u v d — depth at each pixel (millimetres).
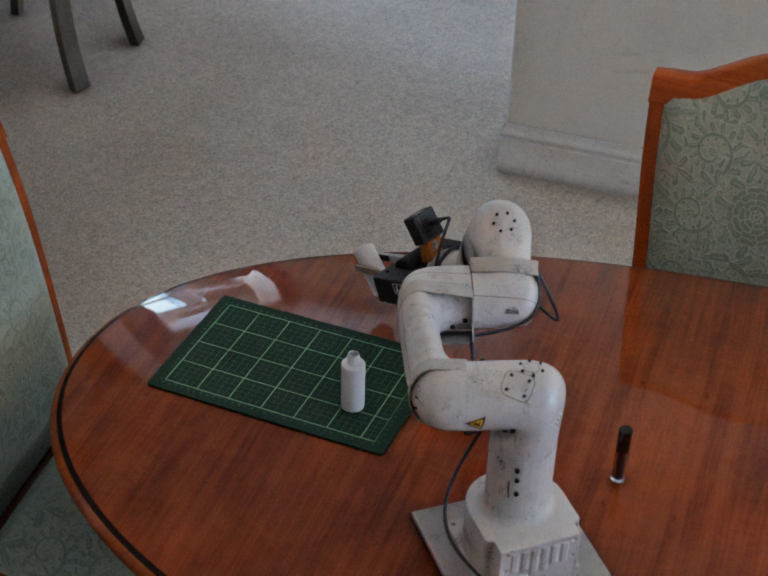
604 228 3952
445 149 4261
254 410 2128
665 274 2442
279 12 4977
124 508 1958
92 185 4052
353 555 1904
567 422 2131
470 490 1886
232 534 1927
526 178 4146
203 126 4331
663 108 2509
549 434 1767
